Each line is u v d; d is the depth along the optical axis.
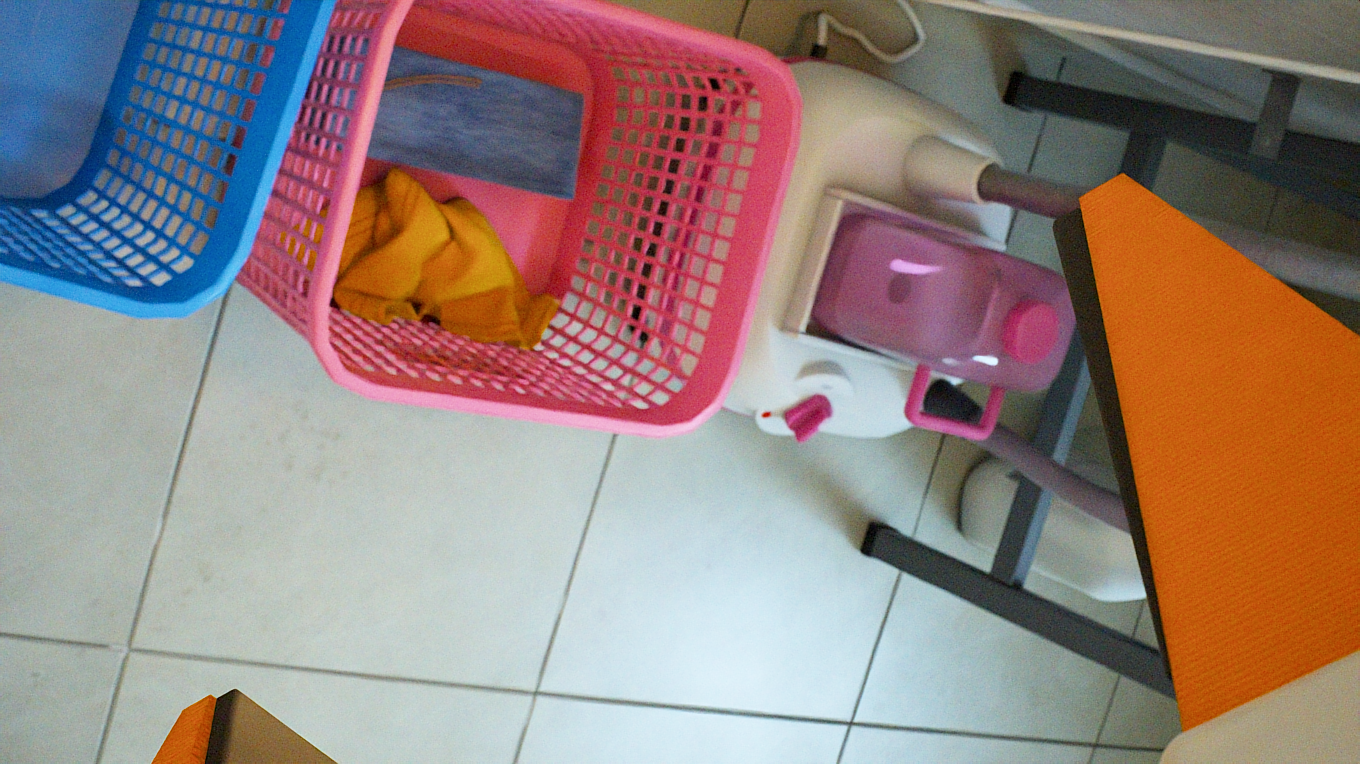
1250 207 2.283
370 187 1.616
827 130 1.677
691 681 1.962
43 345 1.498
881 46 1.904
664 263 1.649
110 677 1.597
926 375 1.638
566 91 1.656
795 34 1.841
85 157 1.476
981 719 2.227
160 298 1.303
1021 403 2.138
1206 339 0.091
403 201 1.584
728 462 1.920
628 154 1.767
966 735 2.220
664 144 1.787
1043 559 2.029
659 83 1.660
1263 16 1.501
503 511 1.783
